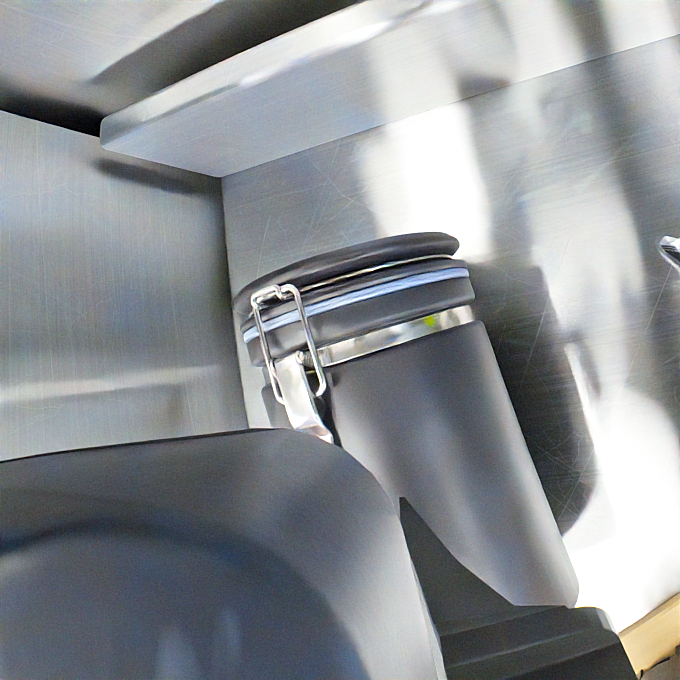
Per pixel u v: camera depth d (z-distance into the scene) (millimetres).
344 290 212
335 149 355
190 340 347
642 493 261
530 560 201
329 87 281
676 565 247
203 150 325
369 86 290
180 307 347
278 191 363
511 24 257
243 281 358
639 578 251
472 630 80
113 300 299
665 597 245
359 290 214
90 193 303
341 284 213
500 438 221
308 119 314
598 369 281
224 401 357
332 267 214
